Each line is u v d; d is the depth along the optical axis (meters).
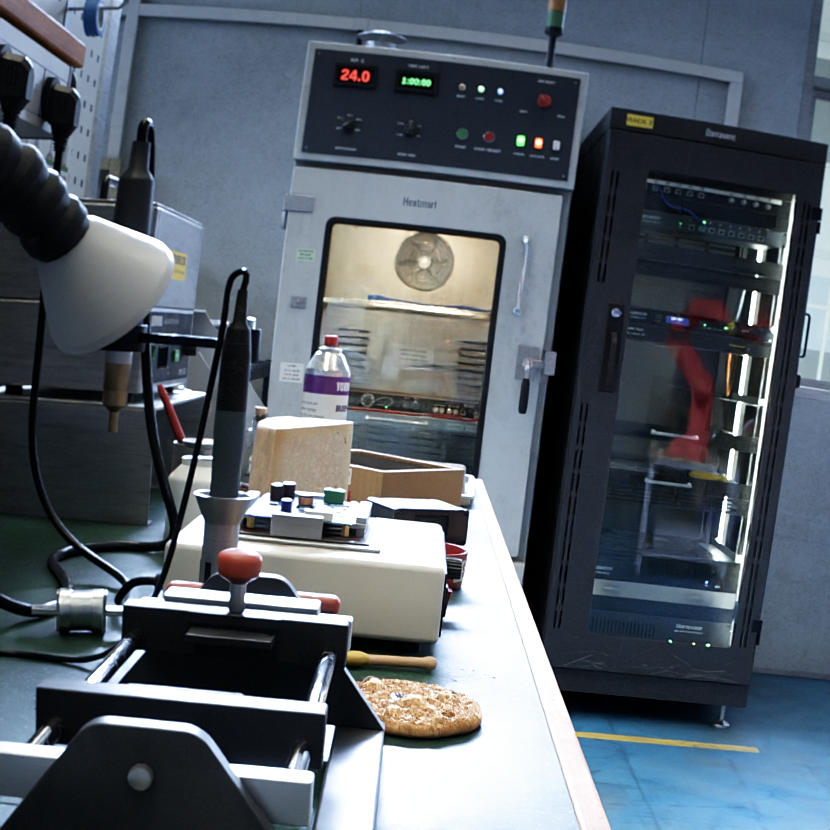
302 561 0.844
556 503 3.546
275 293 3.938
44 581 0.949
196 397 1.431
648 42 3.849
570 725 0.761
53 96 0.891
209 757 0.394
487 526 1.515
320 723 0.460
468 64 3.110
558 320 3.985
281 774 0.412
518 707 0.782
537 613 3.764
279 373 3.276
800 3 3.861
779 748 3.598
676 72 3.866
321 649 0.598
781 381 3.407
